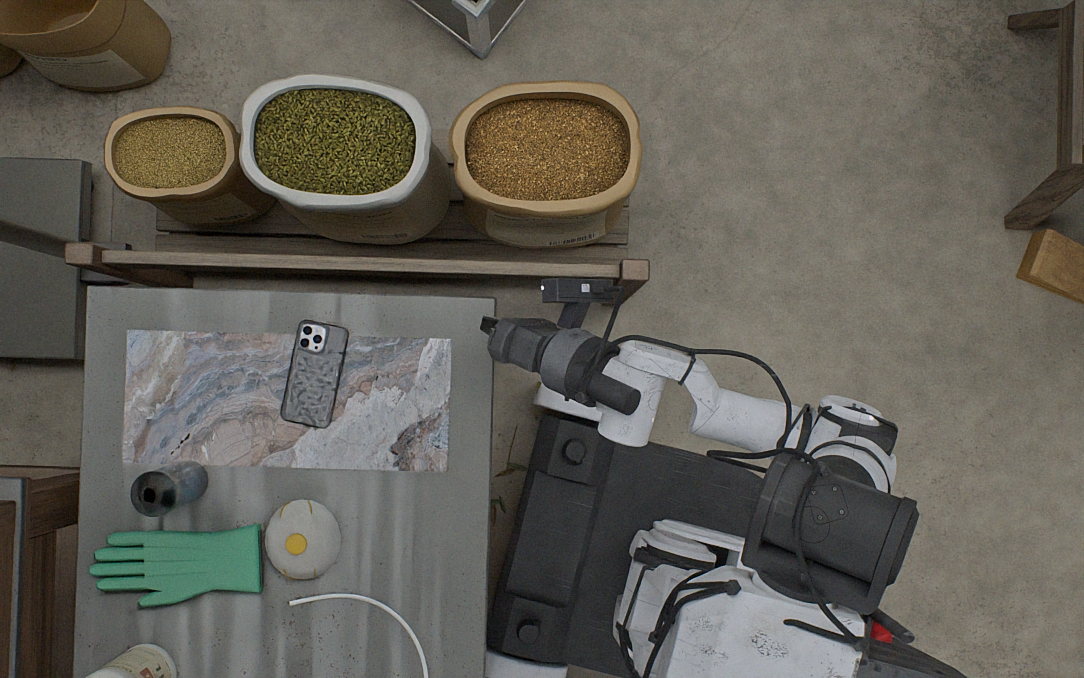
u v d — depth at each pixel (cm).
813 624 127.7
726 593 129.5
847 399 158.5
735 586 128.1
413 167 203.6
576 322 166.2
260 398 187.9
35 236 218.0
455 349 188.2
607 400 155.6
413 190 207.5
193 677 186.9
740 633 127.2
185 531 186.5
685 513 250.3
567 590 247.7
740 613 127.5
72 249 206.7
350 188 205.8
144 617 187.1
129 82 262.6
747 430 157.7
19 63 267.8
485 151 208.1
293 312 188.4
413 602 187.2
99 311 188.4
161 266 214.2
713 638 128.1
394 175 205.2
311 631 187.0
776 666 126.9
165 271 248.0
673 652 131.4
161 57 261.7
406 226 233.6
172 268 217.5
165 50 263.8
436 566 187.3
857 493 127.5
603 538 250.2
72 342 257.8
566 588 247.7
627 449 250.7
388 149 206.0
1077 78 233.2
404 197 204.8
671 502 250.4
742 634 127.2
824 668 126.6
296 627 187.1
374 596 187.2
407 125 206.4
